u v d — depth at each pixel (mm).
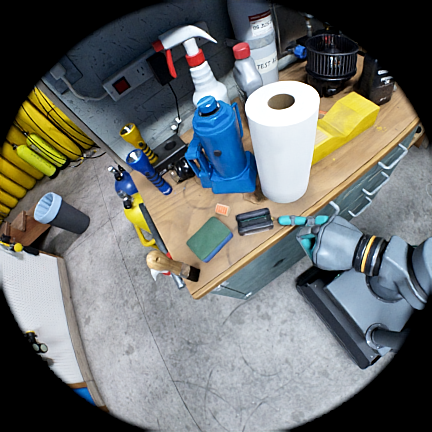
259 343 1102
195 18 436
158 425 1027
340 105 459
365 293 637
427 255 187
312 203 439
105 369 1288
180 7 396
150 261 284
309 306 1105
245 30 444
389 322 572
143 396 1140
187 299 1341
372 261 244
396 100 481
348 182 433
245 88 453
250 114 289
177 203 557
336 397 855
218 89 439
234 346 1134
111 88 441
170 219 541
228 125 353
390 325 566
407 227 1093
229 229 475
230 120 352
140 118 568
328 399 864
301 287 983
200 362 1147
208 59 539
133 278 1539
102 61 410
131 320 1396
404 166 1246
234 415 964
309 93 273
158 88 532
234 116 359
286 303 1151
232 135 375
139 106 541
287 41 602
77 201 2202
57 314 1426
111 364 1293
